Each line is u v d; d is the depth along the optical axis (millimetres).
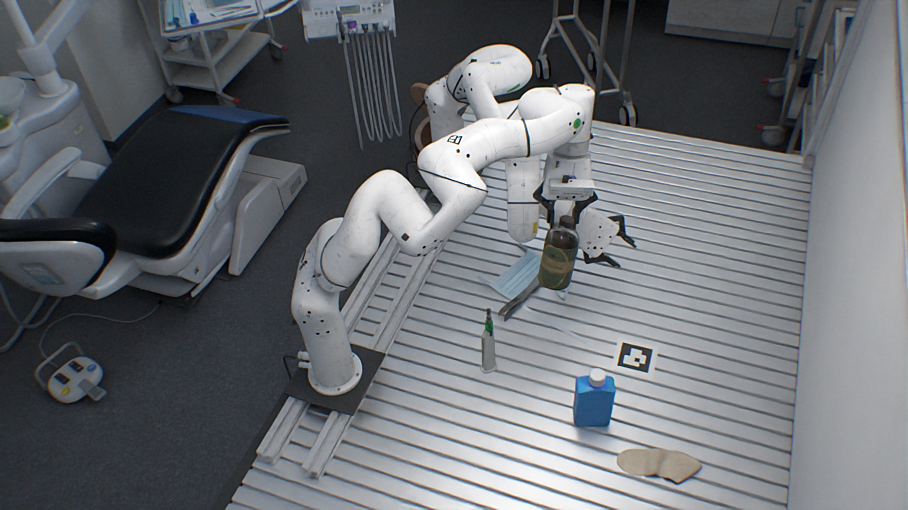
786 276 1955
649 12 4572
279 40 4587
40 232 2210
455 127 2086
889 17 1655
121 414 2769
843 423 1259
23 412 2800
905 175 1122
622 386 1750
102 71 3684
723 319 1869
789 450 1615
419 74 4238
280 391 2801
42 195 3060
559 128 1412
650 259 2023
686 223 2110
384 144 3809
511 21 4590
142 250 2706
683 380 1752
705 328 1853
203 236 2874
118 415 2767
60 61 3561
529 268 2020
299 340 2963
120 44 3760
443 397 1756
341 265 1443
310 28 2984
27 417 2783
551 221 1647
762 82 3856
